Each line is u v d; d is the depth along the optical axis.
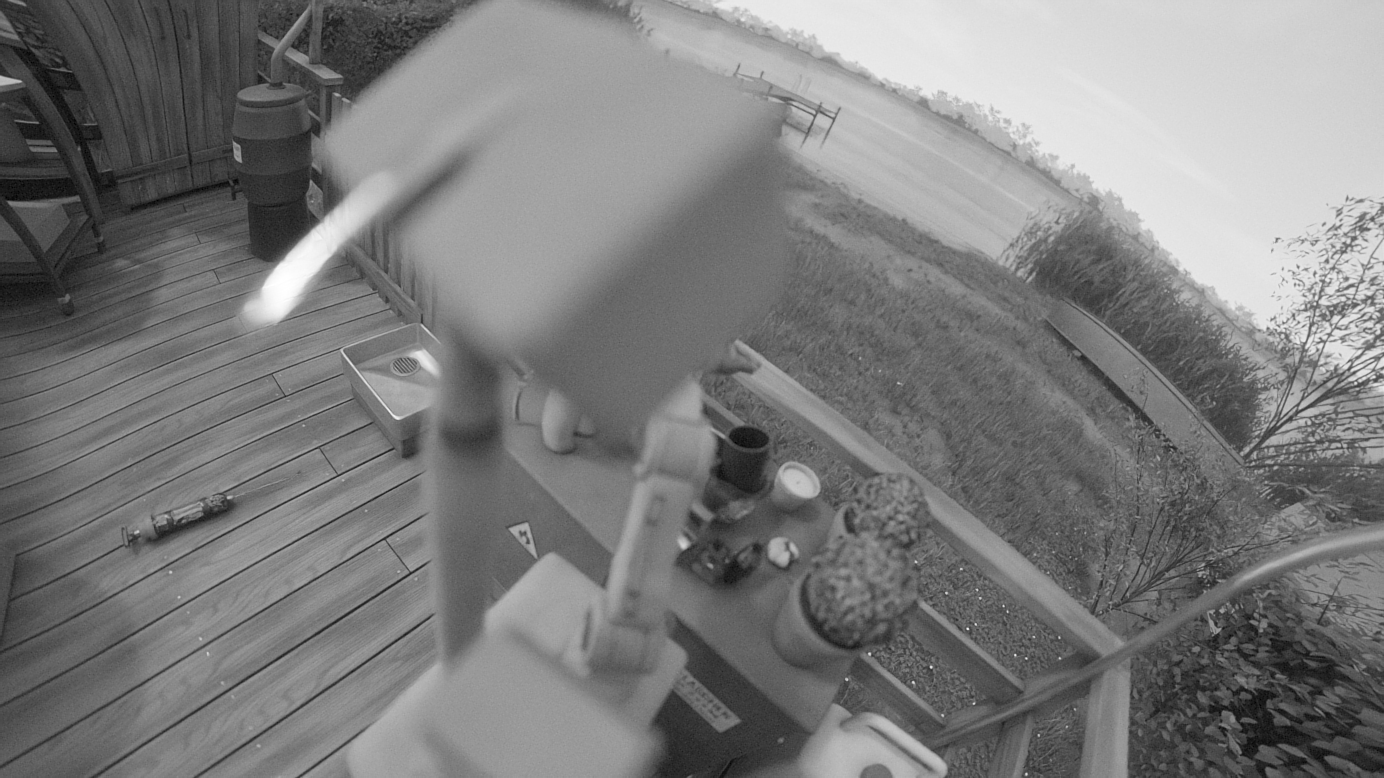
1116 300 8.363
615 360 0.180
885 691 1.213
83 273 1.717
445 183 0.198
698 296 0.191
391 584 1.374
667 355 0.207
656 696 0.678
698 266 0.176
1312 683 1.518
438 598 0.412
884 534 0.807
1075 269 8.632
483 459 0.294
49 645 0.875
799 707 0.739
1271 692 1.594
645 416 0.233
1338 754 1.382
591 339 0.160
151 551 1.147
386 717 0.555
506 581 1.264
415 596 1.373
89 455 1.232
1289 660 1.546
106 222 2.000
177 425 1.451
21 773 0.744
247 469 1.452
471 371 0.243
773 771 0.996
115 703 0.856
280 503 1.419
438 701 0.223
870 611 0.622
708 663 0.827
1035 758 1.951
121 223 2.033
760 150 0.154
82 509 1.116
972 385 4.560
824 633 0.721
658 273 0.161
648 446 0.518
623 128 0.154
